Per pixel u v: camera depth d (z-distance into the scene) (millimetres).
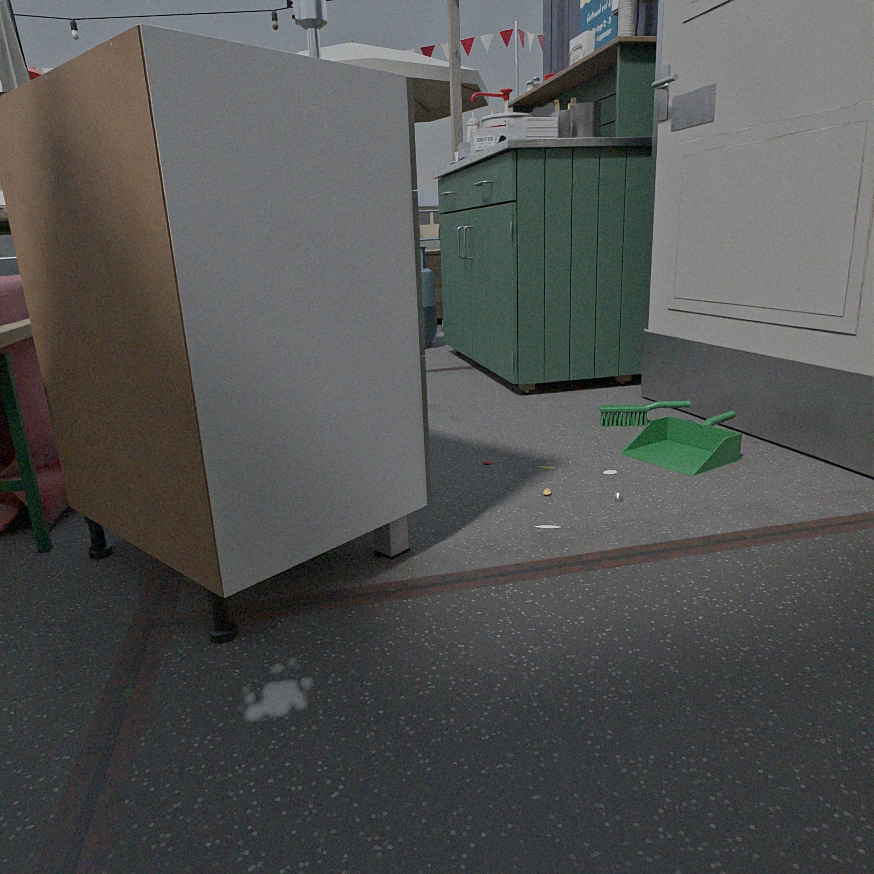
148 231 900
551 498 1604
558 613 1121
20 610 1206
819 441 1759
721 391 2088
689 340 2202
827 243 1658
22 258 1243
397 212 1152
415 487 1300
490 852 694
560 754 819
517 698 921
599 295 2553
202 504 986
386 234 1141
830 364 1700
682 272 2187
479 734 858
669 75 2136
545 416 2316
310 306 1049
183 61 845
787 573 1216
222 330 944
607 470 1766
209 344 933
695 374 2194
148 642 1091
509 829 720
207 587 1043
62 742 877
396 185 1140
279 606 1181
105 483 1232
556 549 1347
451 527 1470
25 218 1186
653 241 2320
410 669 993
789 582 1186
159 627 1132
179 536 1068
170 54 832
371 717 897
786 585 1176
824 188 1647
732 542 1343
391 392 1210
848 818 715
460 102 4862
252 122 927
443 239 3431
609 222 2485
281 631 1105
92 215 1003
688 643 1026
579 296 2537
